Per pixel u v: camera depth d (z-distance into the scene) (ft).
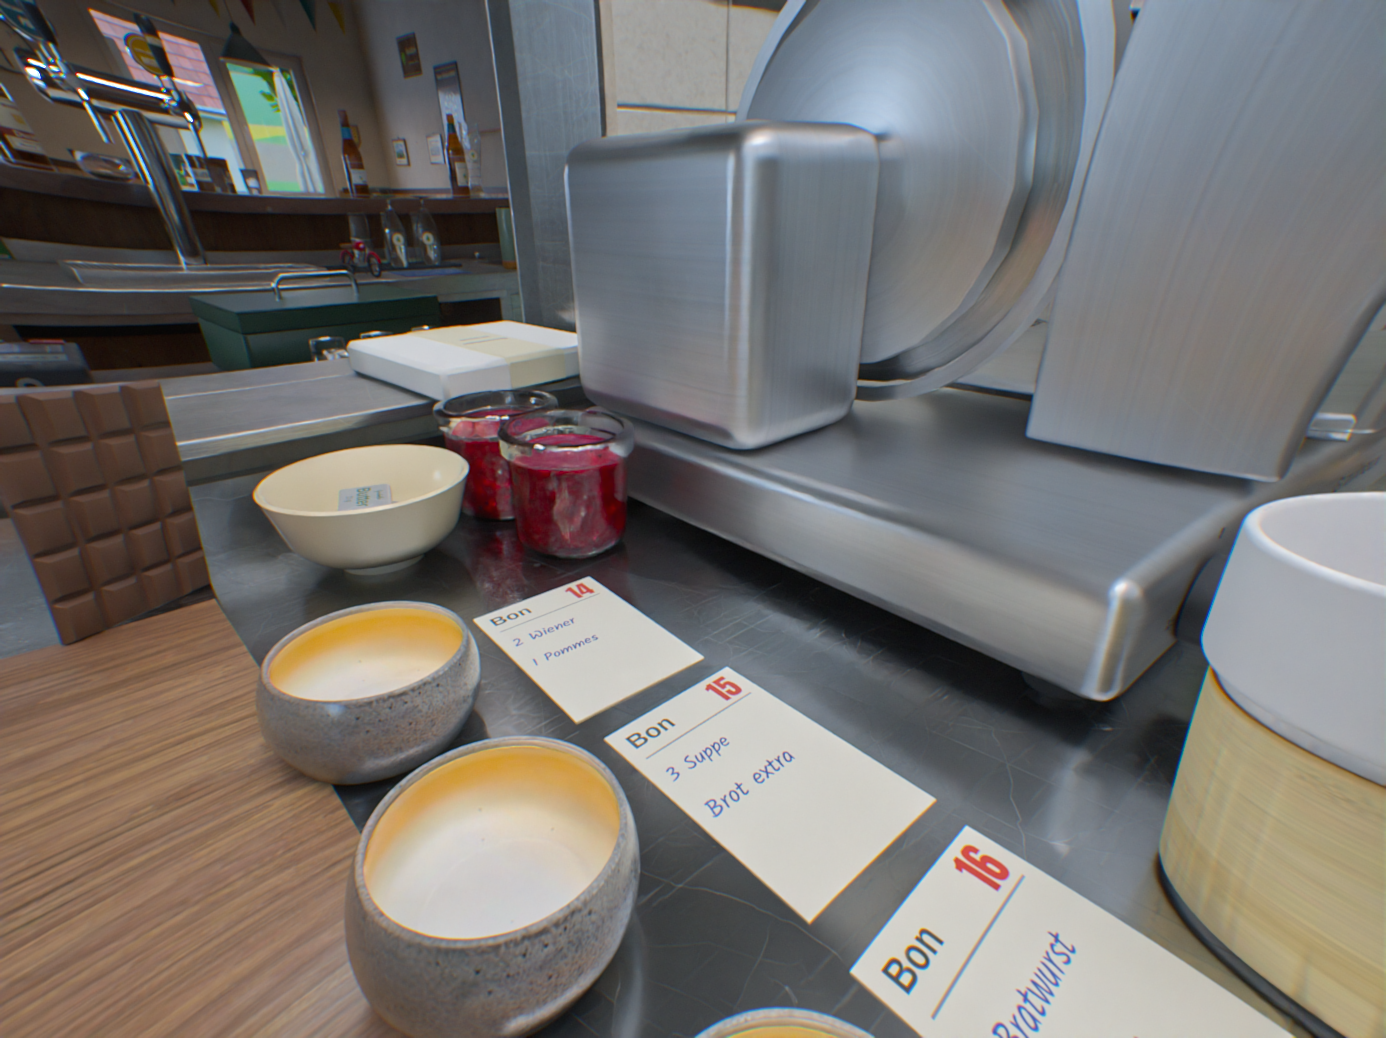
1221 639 0.685
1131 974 0.725
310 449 1.700
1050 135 1.256
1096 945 0.745
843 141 1.274
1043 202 1.286
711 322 1.313
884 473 1.291
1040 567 0.990
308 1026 0.685
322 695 1.064
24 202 6.805
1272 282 1.095
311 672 1.065
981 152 1.253
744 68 2.197
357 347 2.022
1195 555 1.022
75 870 0.861
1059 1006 0.695
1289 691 0.629
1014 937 0.746
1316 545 0.745
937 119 1.292
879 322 1.479
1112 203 1.193
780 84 1.506
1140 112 1.149
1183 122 1.121
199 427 1.603
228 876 0.827
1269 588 0.633
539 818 0.851
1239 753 0.689
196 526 1.399
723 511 1.436
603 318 1.559
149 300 5.754
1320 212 1.059
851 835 0.852
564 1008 0.648
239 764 0.980
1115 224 1.196
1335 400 1.194
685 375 1.407
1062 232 1.257
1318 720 0.619
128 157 22.303
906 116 1.330
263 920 0.777
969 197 1.285
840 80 1.407
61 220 6.922
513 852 0.817
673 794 0.912
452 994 0.596
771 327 1.285
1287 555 0.621
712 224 1.246
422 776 0.777
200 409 1.738
